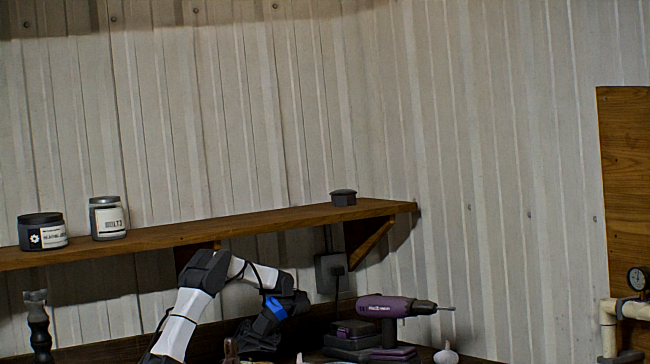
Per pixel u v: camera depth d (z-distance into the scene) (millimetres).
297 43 4037
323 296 4127
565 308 3597
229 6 3924
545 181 3597
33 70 3652
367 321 4155
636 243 3310
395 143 4086
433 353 3935
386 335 3677
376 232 3992
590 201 3475
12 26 3596
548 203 3600
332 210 3891
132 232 3723
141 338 3800
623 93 3274
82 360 3718
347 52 4093
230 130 3948
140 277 3837
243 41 3948
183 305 3523
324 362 3924
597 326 3515
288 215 3850
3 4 3592
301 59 4046
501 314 3812
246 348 3804
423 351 3968
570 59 3453
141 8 3793
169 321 3522
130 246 3520
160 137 3844
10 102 3625
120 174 3771
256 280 3682
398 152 4081
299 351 4046
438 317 4037
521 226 3692
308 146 4074
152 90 3824
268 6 3962
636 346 3355
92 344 3731
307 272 4095
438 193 3953
